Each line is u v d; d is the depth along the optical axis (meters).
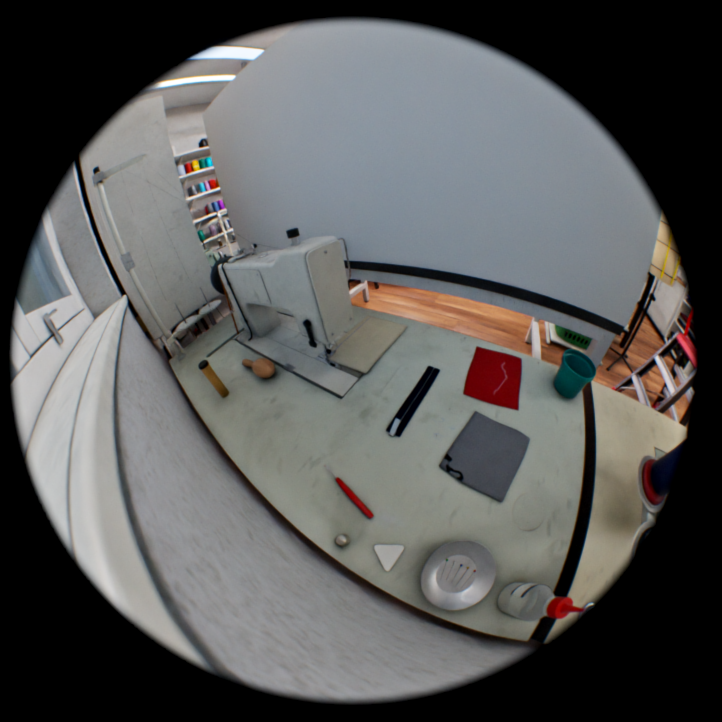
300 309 0.417
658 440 0.153
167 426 0.222
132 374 0.212
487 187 0.354
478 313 1.876
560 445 0.269
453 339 0.521
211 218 1.716
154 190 0.424
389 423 0.384
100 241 0.418
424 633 0.113
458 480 0.285
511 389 0.381
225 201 0.864
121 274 0.456
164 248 0.559
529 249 0.386
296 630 0.060
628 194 0.124
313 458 0.354
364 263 0.721
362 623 0.103
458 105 0.239
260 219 0.831
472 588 0.158
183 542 0.074
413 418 0.383
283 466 0.347
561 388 0.332
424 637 0.102
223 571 0.078
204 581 0.058
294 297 0.403
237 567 0.093
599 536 0.127
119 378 0.157
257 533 0.183
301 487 0.316
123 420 0.115
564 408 0.316
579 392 0.328
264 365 0.488
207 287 0.765
